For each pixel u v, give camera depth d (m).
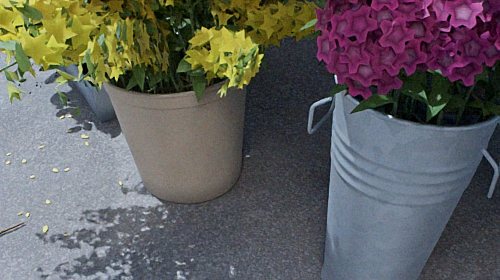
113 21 0.436
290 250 0.705
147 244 0.706
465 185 0.461
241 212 0.758
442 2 0.254
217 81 0.727
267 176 0.819
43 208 0.755
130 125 0.648
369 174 0.438
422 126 0.373
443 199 0.450
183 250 0.700
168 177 0.712
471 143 0.396
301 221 0.747
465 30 0.254
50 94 1.003
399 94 0.369
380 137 0.401
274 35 0.529
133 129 0.651
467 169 0.430
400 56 0.264
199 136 0.652
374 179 0.439
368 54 0.271
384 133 0.395
